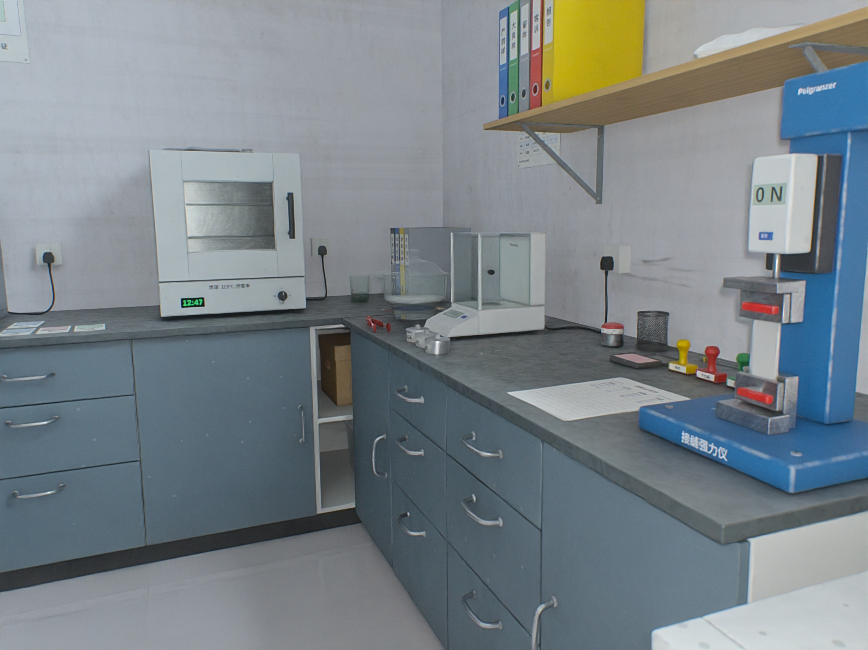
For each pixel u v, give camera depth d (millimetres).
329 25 2968
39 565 2261
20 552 2180
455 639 1673
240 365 2359
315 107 2992
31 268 2668
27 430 2139
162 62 2743
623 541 1008
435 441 1713
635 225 1957
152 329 2223
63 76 2623
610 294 2088
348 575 2290
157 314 2576
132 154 2746
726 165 1633
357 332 2242
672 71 1337
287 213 2502
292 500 2496
